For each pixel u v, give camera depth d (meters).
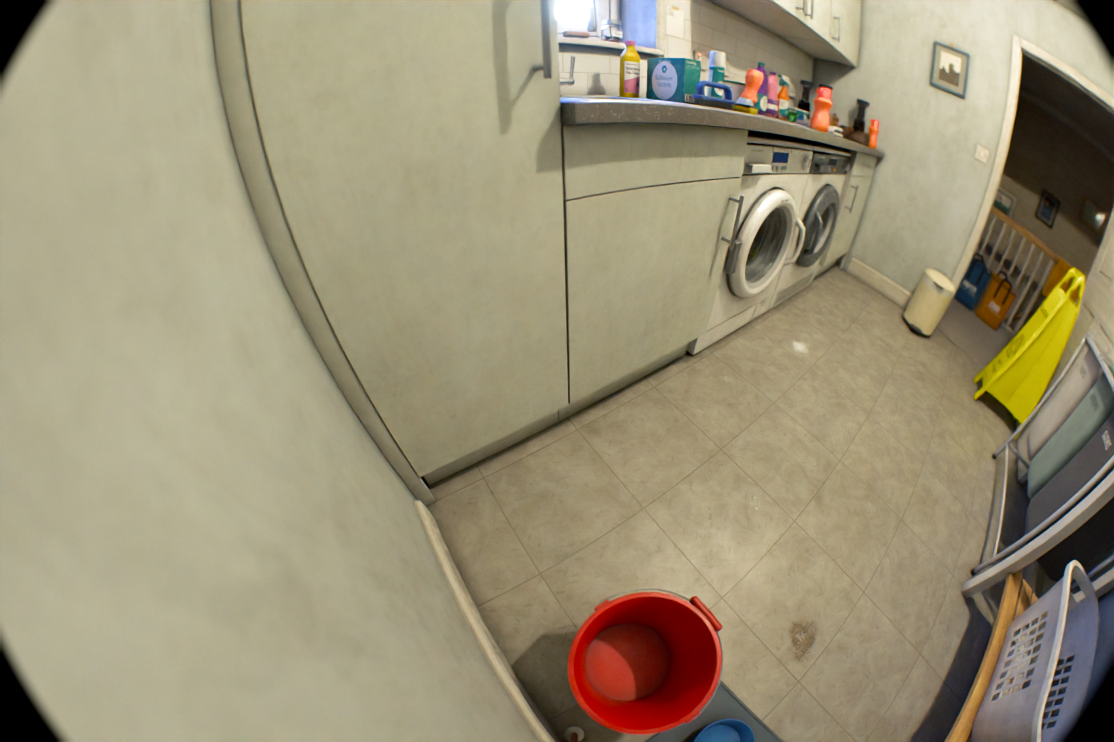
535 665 0.618
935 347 1.360
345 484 0.390
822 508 0.842
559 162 0.557
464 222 0.536
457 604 0.627
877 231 1.645
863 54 1.084
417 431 0.743
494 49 0.380
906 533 0.705
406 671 0.236
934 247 1.309
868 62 1.092
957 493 0.736
